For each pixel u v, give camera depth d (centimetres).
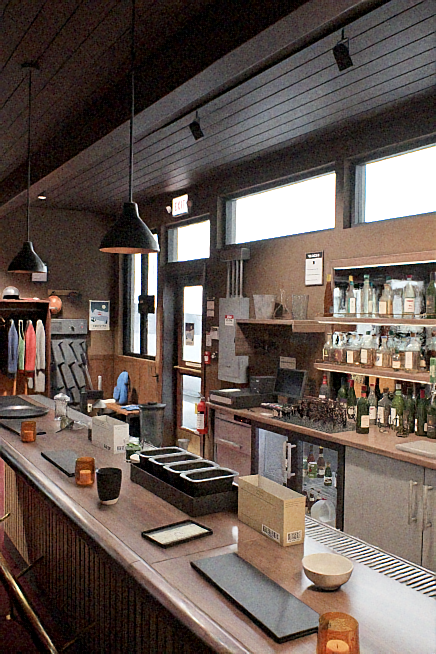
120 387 758.7
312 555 134.1
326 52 306.2
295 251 499.3
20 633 295.4
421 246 388.6
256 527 161.6
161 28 282.8
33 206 773.4
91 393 368.1
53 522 304.6
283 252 513.2
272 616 112.9
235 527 163.8
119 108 348.4
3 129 445.3
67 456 235.9
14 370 710.5
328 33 282.9
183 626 111.8
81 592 267.7
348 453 359.6
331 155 461.9
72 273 804.8
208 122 424.2
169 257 718.2
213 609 117.7
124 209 207.2
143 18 273.1
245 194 576.5
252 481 172.8
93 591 254.9
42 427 299.6
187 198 649.3
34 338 723.3
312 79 342.4
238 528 163.1
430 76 333.8
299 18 216.4
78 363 804.9
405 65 319.8
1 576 359.3
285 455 404.4
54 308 711.4
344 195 451.1
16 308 735.8
